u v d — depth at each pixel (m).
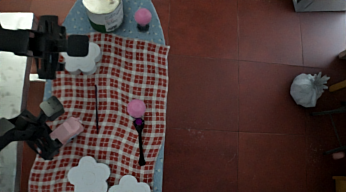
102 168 0.841
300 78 1.798
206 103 1.840
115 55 0.956
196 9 1.962
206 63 1.892
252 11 1.998
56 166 0.872
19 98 0.880
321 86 1.713
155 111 0.931
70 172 0.832
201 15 1.956
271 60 1.938
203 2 1.977
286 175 1.795
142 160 0.884
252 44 1.948
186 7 1.958
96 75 0.937
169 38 1.903
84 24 0.969
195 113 1.822
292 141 1.842
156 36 0.982
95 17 0.864
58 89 0.918
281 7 2.027
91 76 0.935
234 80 1.886
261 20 1.991
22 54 0.575
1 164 0.836
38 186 0.855
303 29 2.009
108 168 0.843
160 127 0.923
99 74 0.938
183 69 1.870
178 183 1.731
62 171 0.871
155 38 0.980
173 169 1.745
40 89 1.766
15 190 0.837
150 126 0.921
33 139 0.732
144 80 0.948
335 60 1.986
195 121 1.812
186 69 1.872
